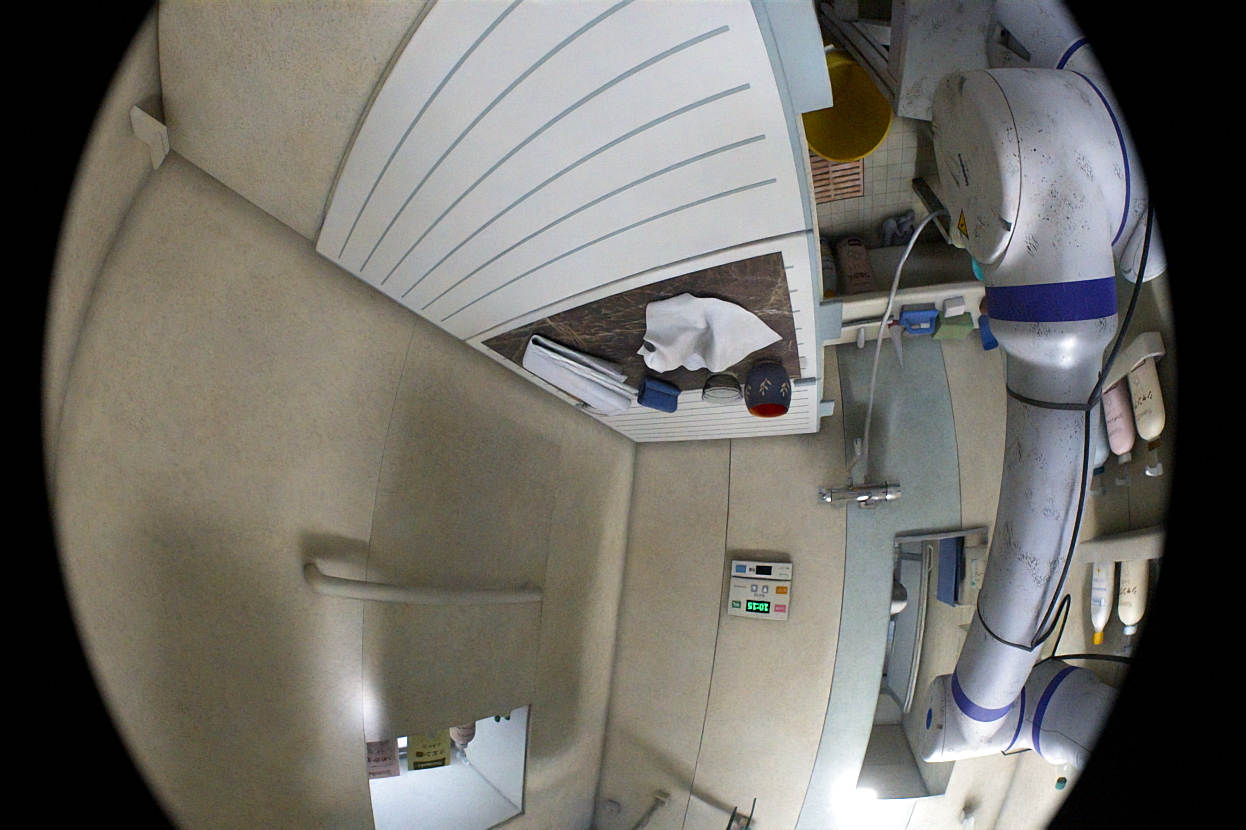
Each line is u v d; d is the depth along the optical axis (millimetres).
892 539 710
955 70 160
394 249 421
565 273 457
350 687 388
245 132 188
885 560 706
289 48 133
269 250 344
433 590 532
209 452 256
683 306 455
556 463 943
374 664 443
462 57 191
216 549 244
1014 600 134
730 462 1089
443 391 660
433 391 640
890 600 659
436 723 515
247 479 311
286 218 347
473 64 198
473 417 722
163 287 174
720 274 410
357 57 174
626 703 1009
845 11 288
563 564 929
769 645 829
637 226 363
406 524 560
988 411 587
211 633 197
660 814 768
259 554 310
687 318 489
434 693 533
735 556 985
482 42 181
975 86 88
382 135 249
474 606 664
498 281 487
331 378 457
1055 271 82
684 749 838
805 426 890
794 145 230
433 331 645
